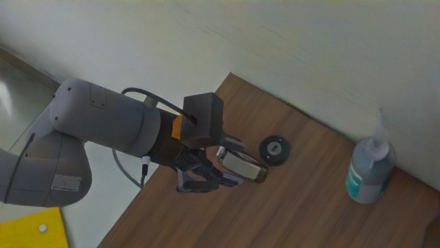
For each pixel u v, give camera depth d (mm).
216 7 1385
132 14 1615
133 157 2279
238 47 1460
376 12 1124
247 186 1434
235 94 1506
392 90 1268
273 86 1506
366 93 1324
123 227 1411
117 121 1118
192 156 1205
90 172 1110
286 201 1421
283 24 1300
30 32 2083
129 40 1735
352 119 1428
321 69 1347
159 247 1395
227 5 1357
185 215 1416
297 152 1457
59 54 2091
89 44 1900
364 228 1397
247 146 1464
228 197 1427
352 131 1466
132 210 1423
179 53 1636
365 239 1389
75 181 1088
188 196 1430
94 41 1864
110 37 1786
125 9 1615
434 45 1107
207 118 1114
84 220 2210
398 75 1223
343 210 1411
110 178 2256
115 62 1896
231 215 1414
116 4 1621
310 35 1278
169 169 1451
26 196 1076
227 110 1494
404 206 1410
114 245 1399
